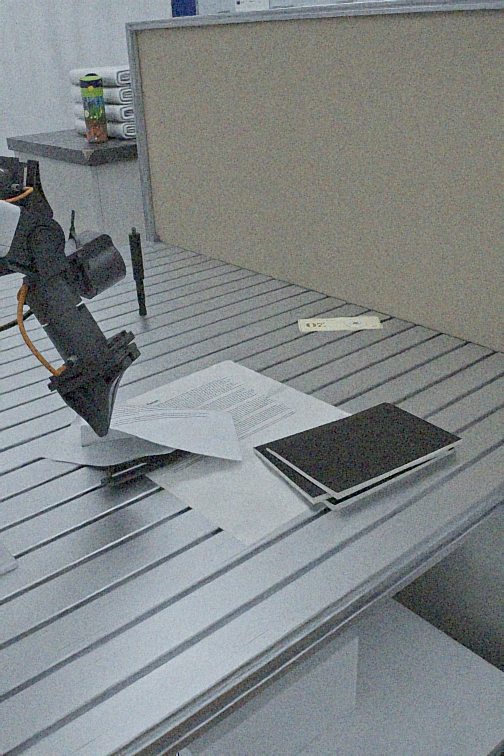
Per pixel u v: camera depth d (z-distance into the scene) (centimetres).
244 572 73.9
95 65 294.1
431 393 108.3
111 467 93.1
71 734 56.9
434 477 88.1
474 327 123.6
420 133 119.4
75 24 283.0
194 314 143.0
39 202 128.5
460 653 142.0
